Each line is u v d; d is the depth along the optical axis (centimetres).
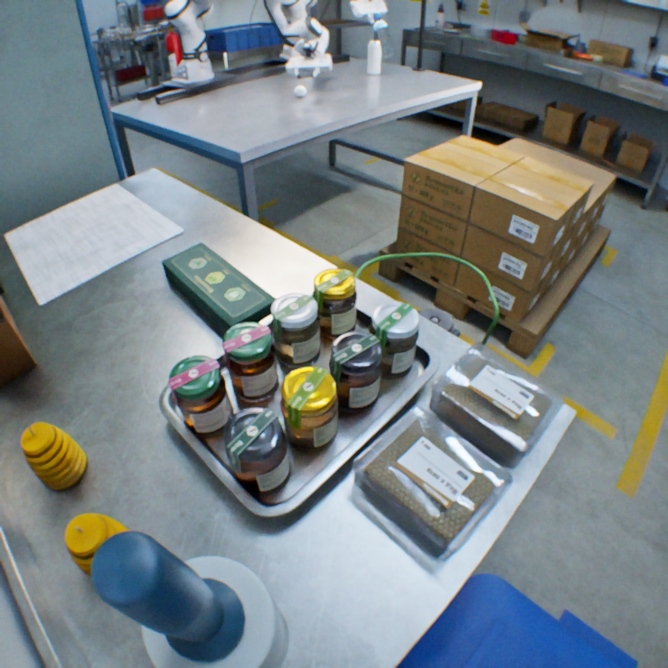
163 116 153.0
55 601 29.7
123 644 27.7
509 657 45.1
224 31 278.6
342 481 38.9
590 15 268.5
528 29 290.0
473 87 191.7
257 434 33.9
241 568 23.1
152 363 50.1
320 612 30.2
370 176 287.2
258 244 68.5
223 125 138.0
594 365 158.5
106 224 75.8
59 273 64.6
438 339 52.2
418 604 30.4
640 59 259.9
